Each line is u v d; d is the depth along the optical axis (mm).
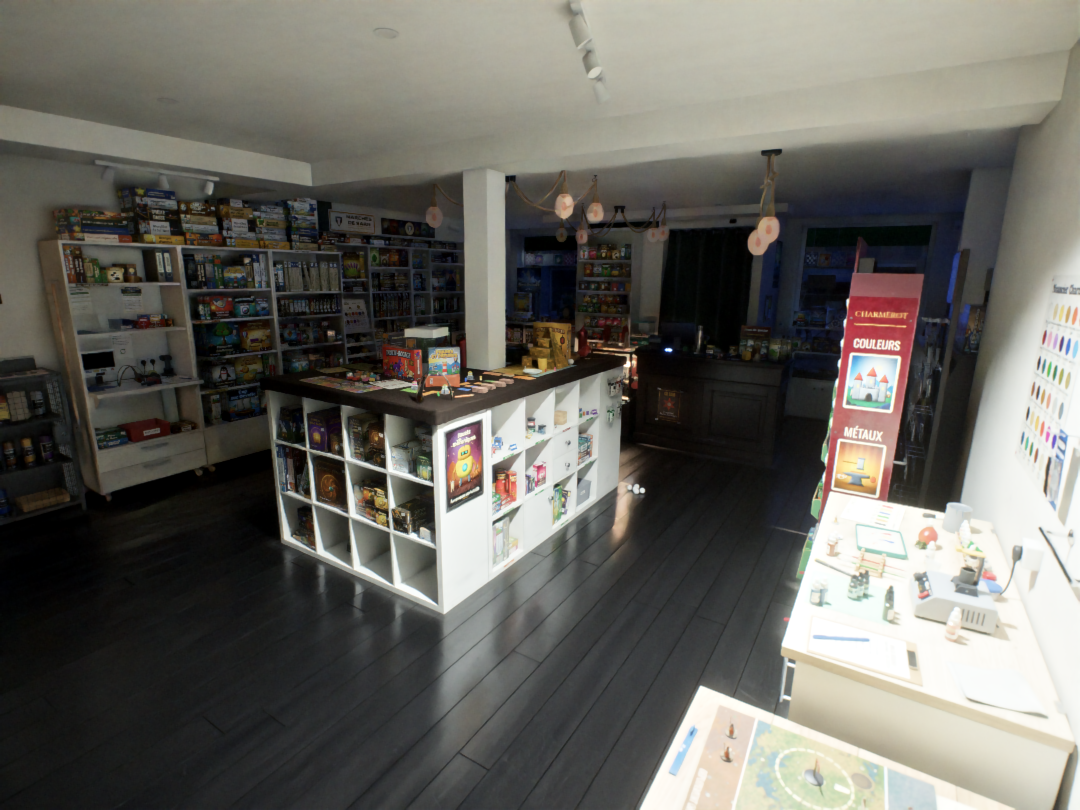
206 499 4433
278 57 2168
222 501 4397
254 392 5224
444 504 2856
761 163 3767
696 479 4989
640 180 4509
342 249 6635
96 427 4500
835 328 7133
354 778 1997
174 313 4696
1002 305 2556
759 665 2604
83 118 3045
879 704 1270
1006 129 2809
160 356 4768
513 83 2448
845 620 1469
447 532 2907
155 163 3436
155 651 2650
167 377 4659
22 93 2612
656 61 2176
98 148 3153
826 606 1529
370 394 3027
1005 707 1165
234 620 2898
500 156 3363
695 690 2444
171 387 4437
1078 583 1101
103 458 4237
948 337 2965
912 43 1967
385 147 3726
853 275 2373
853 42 1969
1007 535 1866
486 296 3706
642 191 5100
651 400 5918
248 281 5056
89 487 4410
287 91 2579
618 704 2360
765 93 2538
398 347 3465
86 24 1876
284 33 1948
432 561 3413
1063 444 1344
